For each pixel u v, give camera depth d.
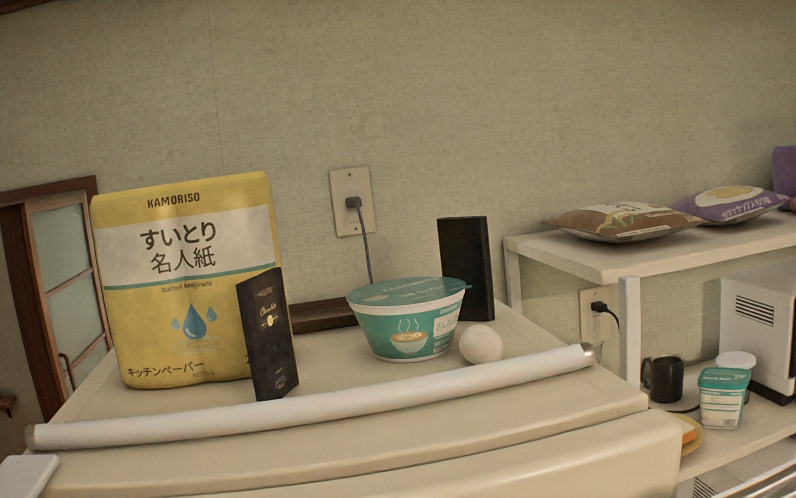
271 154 1.063
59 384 2.764
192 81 1.023
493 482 0.427
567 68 1.135
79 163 1.004
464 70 1.102
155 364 0.661
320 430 0.535
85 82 0.988
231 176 0.672
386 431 0.520
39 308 2.706
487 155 1.128
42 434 0.493
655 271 0.786
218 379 0.681
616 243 0.915
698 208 0.983
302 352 0.774
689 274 1.237
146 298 0.651
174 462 0.483
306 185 1.079
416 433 0.509
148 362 0.660
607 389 0.541
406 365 0.686
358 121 1.081
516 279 1.136
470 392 0.572
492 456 0.458
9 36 0.947
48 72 0.972
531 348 0.689
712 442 0.907
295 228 1.085
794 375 0.934
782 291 0.967
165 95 1.018
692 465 0.853
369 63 1.072
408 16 1.073
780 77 1.231
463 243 0.816
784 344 0.951
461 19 1.089
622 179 1.181
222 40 1.023
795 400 0.967
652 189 1.196
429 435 0.503
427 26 1.081
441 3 1.080
